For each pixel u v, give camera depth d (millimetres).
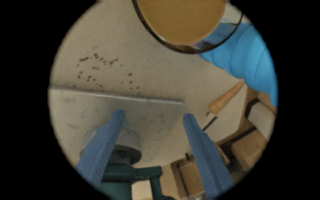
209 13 78
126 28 136
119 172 165
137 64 171
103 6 111
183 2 70
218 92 261
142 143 290
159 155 401
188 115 122
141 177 221
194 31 85
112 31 133
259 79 83
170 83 209
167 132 286
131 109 206
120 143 195
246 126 2476
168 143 357
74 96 159
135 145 220
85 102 171
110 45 143
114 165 171
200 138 89
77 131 206
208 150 77
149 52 164
